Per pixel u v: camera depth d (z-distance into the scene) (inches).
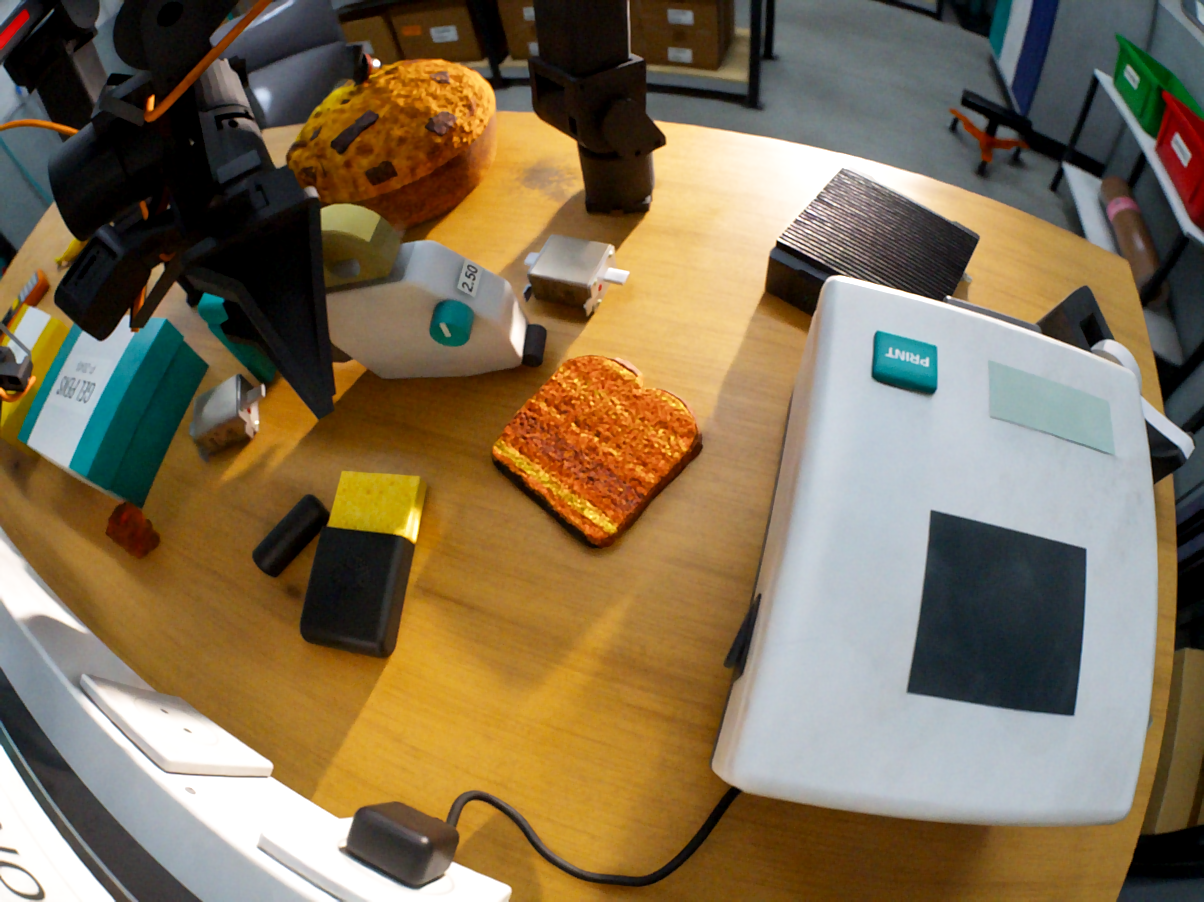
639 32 70.05
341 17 78.77
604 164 16.78
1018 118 58.62
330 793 12.39
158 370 16.08
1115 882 8.39
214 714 13.41
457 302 13.45
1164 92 28.35
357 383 17.14
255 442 16.81
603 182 17.49
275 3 62.31
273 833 6.88
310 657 13.87
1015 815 6.23
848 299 9.97
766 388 15.46
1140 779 9.53
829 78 78.08
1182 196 31.61
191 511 16.13
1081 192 56.21
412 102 16.58
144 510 16.43
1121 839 8.95
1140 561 7.29
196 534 15.76
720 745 10.07
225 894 6.16
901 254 14.92
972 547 7.92
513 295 15.14
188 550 15.58
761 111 74.61
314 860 6.69
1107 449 8.16
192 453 17.05
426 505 15.22
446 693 13.21
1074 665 6.89
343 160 16.52
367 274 13.14
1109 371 8.78
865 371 9.34
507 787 12.19
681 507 14.42
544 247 16.90
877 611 7.79
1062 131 62.38
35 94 77.77
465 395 16.44
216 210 6.99
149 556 15.68
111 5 85.46
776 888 10.58
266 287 8.45
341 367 17.49
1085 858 9.10
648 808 11.71
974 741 6.81
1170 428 11.06
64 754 7.16
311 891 6.28
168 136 7.74
